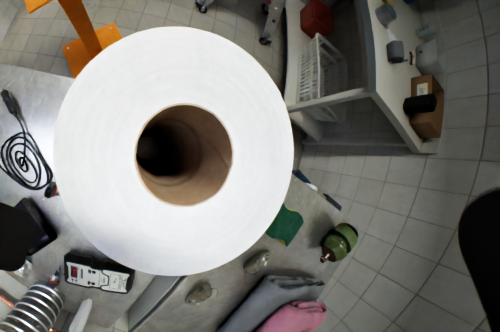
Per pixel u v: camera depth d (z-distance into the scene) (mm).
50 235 327
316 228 169
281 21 685
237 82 55
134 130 70
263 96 51
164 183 110
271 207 53
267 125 52
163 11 1049
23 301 299
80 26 798
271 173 53
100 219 78
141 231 72
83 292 346
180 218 67
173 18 1035
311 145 691
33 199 360
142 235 72
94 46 1027
